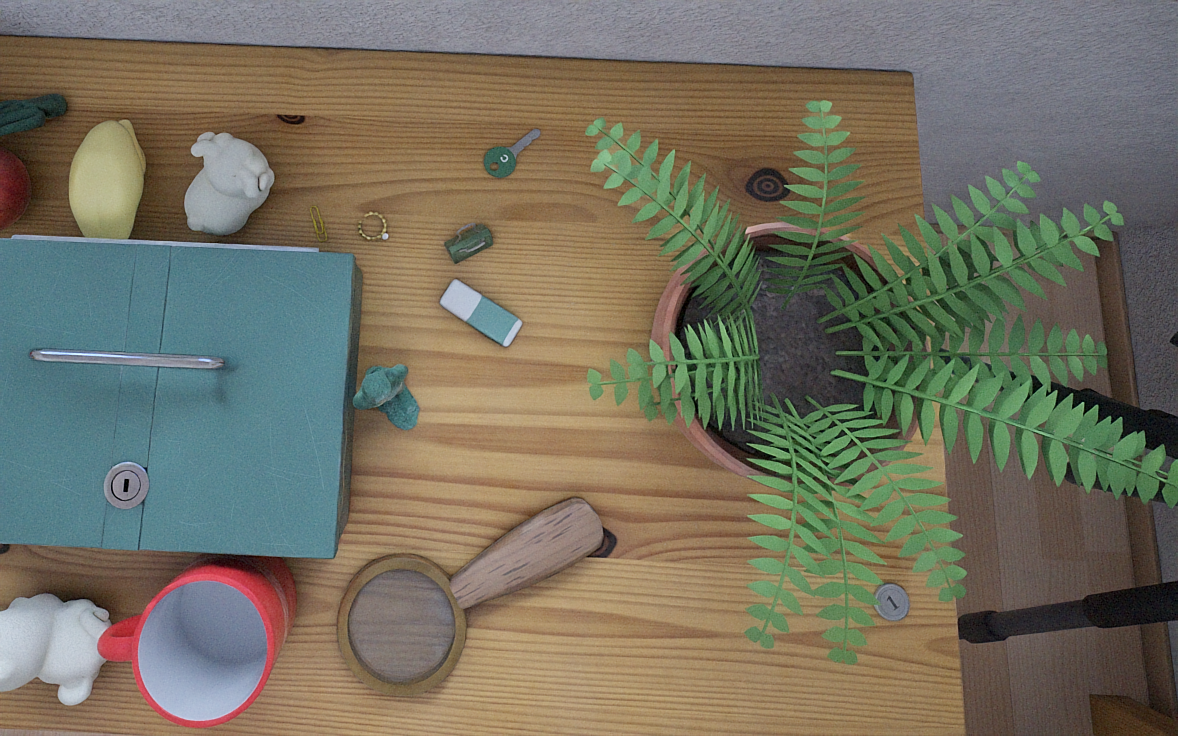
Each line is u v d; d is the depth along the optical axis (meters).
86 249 0.538
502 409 0.604
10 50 0.662
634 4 0.560
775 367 0.491
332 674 0.568
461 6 0.575
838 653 0.387
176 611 0.561
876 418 0.499
